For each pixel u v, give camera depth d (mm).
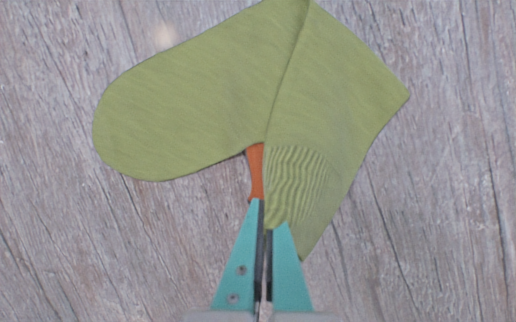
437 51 142
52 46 146
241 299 64
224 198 157
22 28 145
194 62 143
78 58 147
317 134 114
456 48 141
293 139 109
